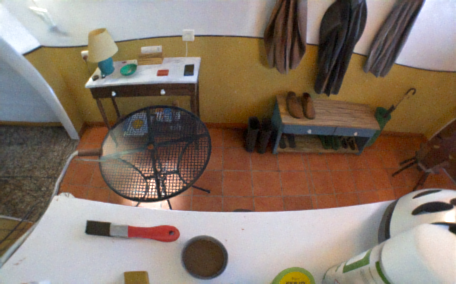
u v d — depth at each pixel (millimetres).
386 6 1348
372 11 1384
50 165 1869
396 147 2431
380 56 1570
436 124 2359
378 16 1410
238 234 391
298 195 1957
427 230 175
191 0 1359
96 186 1810
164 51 1672
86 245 335
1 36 1269
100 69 1477
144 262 337
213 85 1968
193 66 1621
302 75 1904
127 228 357
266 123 2084
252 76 1909
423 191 357
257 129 2051
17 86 1761
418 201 333
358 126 1909
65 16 1321
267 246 380
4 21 1292
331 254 371
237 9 1439
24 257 315
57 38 1435
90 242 340
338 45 1486
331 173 2126
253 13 1466
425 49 1609
